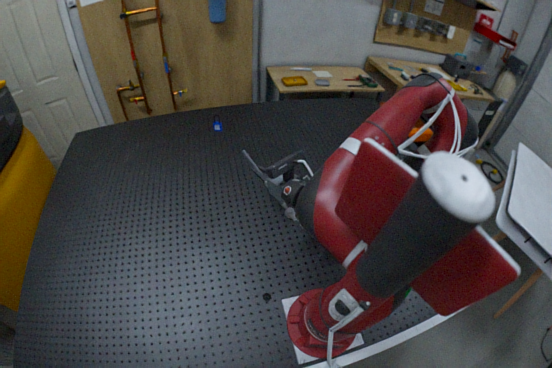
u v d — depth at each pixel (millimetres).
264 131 1228
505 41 1493
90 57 1279
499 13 1431
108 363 540
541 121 1697
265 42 1544
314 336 561
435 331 1274
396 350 1220
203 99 1765
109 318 629
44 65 1177
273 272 771
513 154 1499
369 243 373
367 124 506
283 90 1443
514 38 1649
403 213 237
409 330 647
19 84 1183
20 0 785
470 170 198
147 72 1485
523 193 1072
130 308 659
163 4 1172
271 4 1340
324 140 1205
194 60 1515
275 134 1216
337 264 795
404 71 1619
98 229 828
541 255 900
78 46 1190
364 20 1508
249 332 648
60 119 1524
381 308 411
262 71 1714
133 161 1065
